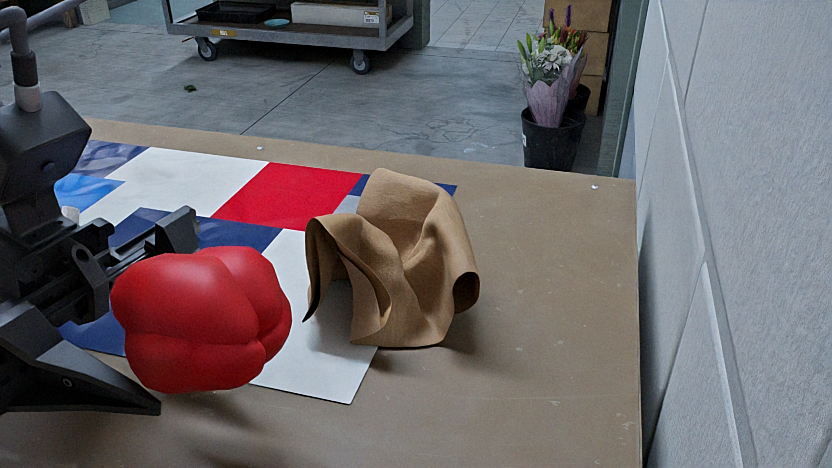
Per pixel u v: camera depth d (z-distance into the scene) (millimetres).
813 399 188
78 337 450
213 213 595
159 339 288
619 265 526
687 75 529
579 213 597
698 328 348
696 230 393
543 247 548
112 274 376
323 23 3865
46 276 354
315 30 3764
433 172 668
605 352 438
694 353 349
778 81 267
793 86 246
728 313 294
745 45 335
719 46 404
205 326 280
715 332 313
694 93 474
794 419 200
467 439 376
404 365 428
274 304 300
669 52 693
